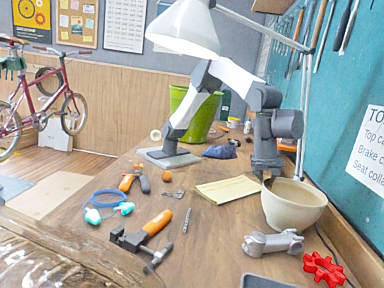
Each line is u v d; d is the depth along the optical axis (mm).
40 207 1975
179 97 1179
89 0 2819
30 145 3260
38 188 2248
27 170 2563
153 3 2756
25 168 2599
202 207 668
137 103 3083
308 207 536
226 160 1098
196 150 1177
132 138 3217
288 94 1202
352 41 669
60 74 3028
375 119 516
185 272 437
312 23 1024
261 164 576
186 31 419
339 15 779
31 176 2452
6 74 3082
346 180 583
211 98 1177
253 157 627
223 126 1900
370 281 443
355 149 569
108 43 2930
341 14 766
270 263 491
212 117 1253
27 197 2082
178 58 2886
